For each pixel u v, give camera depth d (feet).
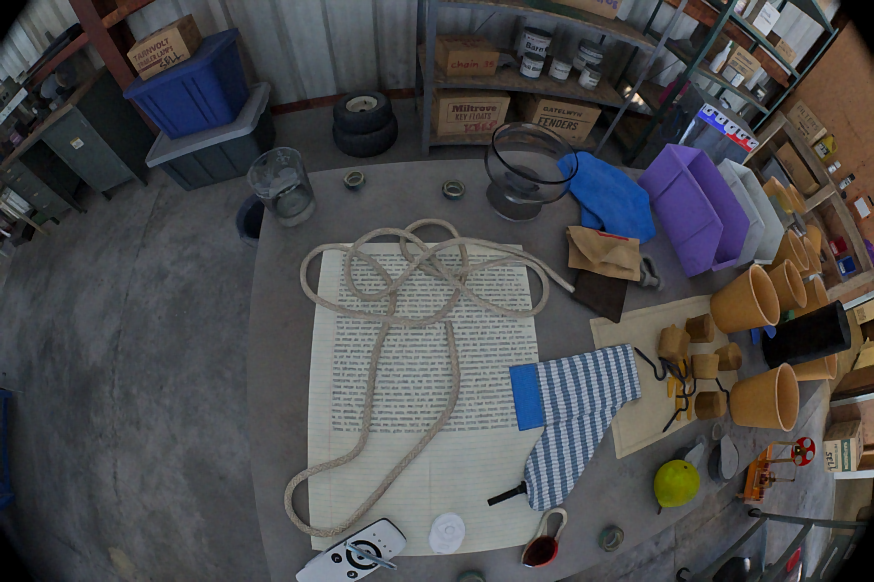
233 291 4.023
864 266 2.249
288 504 0.862
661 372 1.167
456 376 1.107
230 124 3.866
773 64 3.570
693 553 2.570
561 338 1.221
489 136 5.082
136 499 2.474
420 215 1.420
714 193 1.375
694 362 1.132
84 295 3.669
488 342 1.197
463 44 3.572
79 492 2.125
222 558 2.422
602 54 3.934
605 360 1.156
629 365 1.150
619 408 1.091
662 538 2.786
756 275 1.116
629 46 4.713
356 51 4.839
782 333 1.079
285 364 1.106
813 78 2.668
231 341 3.725
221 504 2.784
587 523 0.901
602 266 1.331
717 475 0.907
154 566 2.029
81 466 2.367
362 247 1.332
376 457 0.995
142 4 1.922
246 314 3.902
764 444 0.986
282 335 1.151
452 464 1.001
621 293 1.284
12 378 2.414
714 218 1.127
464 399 1.103
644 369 1.175
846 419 2.671
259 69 4.617
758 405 0.881
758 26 1.908
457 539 0.852
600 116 6.110
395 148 5.327
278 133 5.448
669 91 4.075
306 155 5.180
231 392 3.444
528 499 0.899
